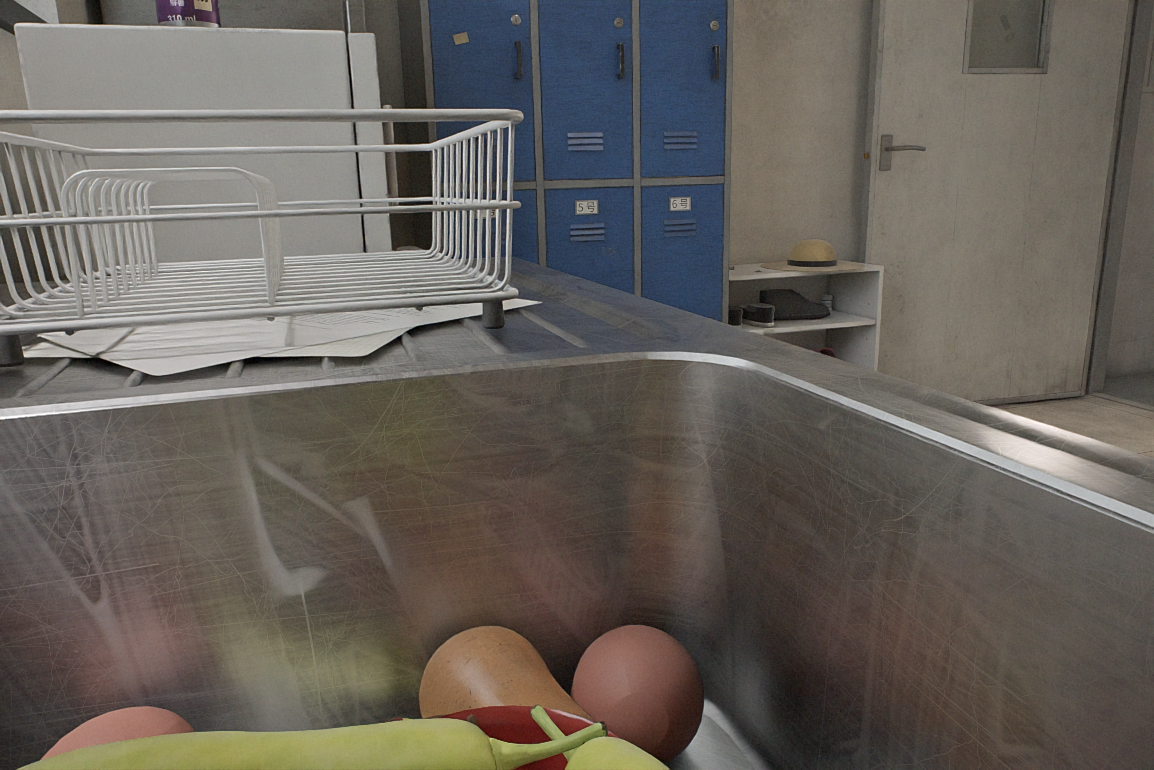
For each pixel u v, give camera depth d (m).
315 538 0.369
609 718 0.342
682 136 2.415
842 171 3.140
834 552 0.315
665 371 0.400
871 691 0.296
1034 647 0.228
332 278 0.589
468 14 2.167
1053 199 3.209
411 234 2.719
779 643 0.354
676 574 0.414
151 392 0.347
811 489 0.328
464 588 0.393
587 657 0.367
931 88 2.987
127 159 0.858
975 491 0.247
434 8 2.139
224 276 0.650
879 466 0.288
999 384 3.348
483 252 2.317
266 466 0.358
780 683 0.354
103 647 0.350
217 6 0.935
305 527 0.367
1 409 0.328
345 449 0.367
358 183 0.934
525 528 0.398
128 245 0.574
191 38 0.851
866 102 3.106
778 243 3.127
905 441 0.275
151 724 0.316
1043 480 0.225
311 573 0.371
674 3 2.322
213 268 0.710
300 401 0.358
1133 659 0.200
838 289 3.146
